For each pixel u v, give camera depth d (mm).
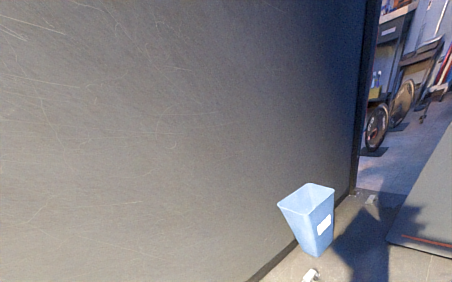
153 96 497
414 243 1037
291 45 745
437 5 3767
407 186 1845
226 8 579
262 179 760
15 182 437
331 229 1125
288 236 1109
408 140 2841
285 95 757
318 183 1179
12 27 410
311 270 997
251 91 649
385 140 3044
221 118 593
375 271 1032
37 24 419
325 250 1213
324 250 1205
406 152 2529
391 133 3236
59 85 434
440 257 1079
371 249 1185
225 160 624
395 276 993
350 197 1814
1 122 417
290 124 809
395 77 4269
